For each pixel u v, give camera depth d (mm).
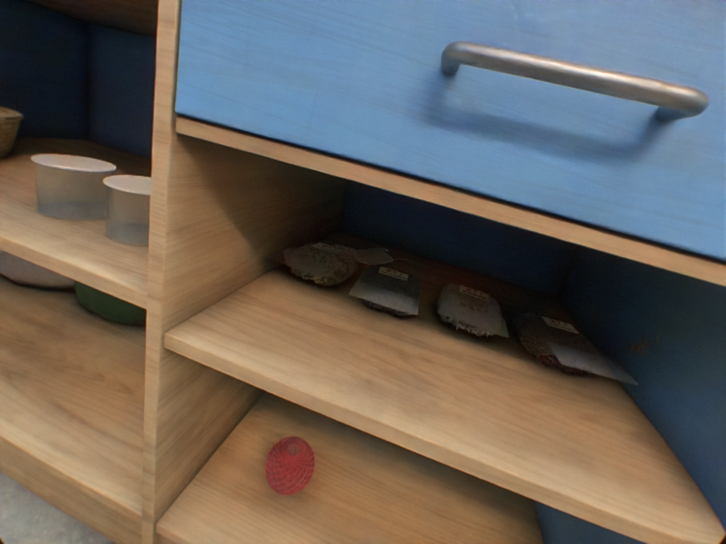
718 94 199
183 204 347
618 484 323
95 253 420
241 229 469
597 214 232
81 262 392
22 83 891
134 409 633
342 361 404
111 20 863
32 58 895
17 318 776
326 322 478
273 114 273
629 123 215
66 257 395
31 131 944
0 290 851
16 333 733
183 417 465
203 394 500
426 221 892
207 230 397
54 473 510
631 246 237
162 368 391
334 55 250
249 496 538
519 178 239
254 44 263
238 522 499
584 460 343
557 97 221
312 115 265
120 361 733
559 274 840
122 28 953
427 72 237
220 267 446
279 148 285
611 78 179
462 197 258
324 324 472
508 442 342
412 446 327
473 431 345
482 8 219
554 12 210
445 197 261
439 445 319
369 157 262
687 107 175
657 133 212
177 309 387
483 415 372
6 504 535
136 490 506
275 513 523
